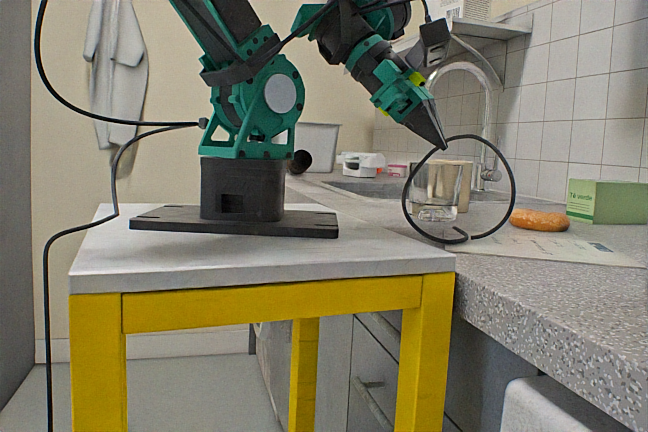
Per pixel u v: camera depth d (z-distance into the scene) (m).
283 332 1.484
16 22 1.767
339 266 0.396
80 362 0.330
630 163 0.976
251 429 1.710
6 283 1.732
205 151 0.526
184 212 0.544
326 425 1.010
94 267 0.338
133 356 2.196
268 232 0.482
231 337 2.310
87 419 0.336
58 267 2.079
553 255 0.541
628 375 0.272
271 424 1.748
